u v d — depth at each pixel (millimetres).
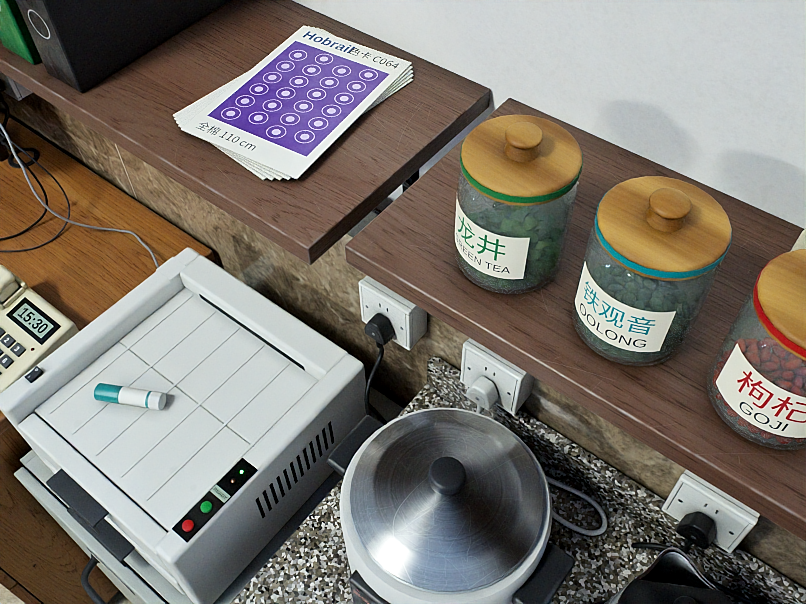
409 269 602
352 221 654
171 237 1397
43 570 1453
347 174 671
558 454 1019
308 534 998
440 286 591
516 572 805
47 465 1160
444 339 1070
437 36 745
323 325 1301
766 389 462
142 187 1426
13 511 1306
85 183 1489
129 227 1414
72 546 1489
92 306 1301
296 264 1218
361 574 841
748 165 620
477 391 966
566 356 549
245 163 678
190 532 939
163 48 793
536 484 851
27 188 1484
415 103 730
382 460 860
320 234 627
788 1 521
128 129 714
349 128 709
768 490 484
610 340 526
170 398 1099
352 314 1204
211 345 1155
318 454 1112
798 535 485
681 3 570
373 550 809
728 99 594
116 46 753
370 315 1073
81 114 741
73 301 1309
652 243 471
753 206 638
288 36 803
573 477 1033
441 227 630
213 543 981
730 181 640
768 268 458
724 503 827
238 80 744
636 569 962
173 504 1000
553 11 644
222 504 961
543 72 691
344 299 1188
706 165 645
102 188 1480
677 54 598
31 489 1210
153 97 743
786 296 444
